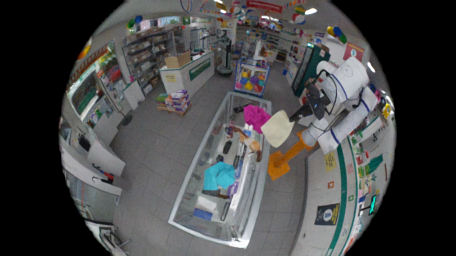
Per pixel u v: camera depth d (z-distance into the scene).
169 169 1.482
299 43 3.096
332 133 0.569
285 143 1.872
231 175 0.556
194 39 3.594
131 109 2.280
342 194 0.526
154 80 2.654
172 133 1.877
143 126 1.938
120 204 0.894
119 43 0.852
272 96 2.755
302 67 2.434
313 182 1.189
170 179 1.391
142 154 1.565
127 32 0.820
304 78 2.310
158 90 2.784
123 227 0.613
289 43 4.506
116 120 1.833
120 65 1.368
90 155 0.543
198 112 2.218
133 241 0.509
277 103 2.581
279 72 4.137
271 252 0.735
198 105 2.350
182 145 1.748
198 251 0.763
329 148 0.591
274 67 4.530
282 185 1.415
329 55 1.310
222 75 3.232
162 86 2.924
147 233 0.758
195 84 2.505
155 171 1.427
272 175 1.504
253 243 0.882
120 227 0.572
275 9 0.869
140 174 1.345
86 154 0.483
